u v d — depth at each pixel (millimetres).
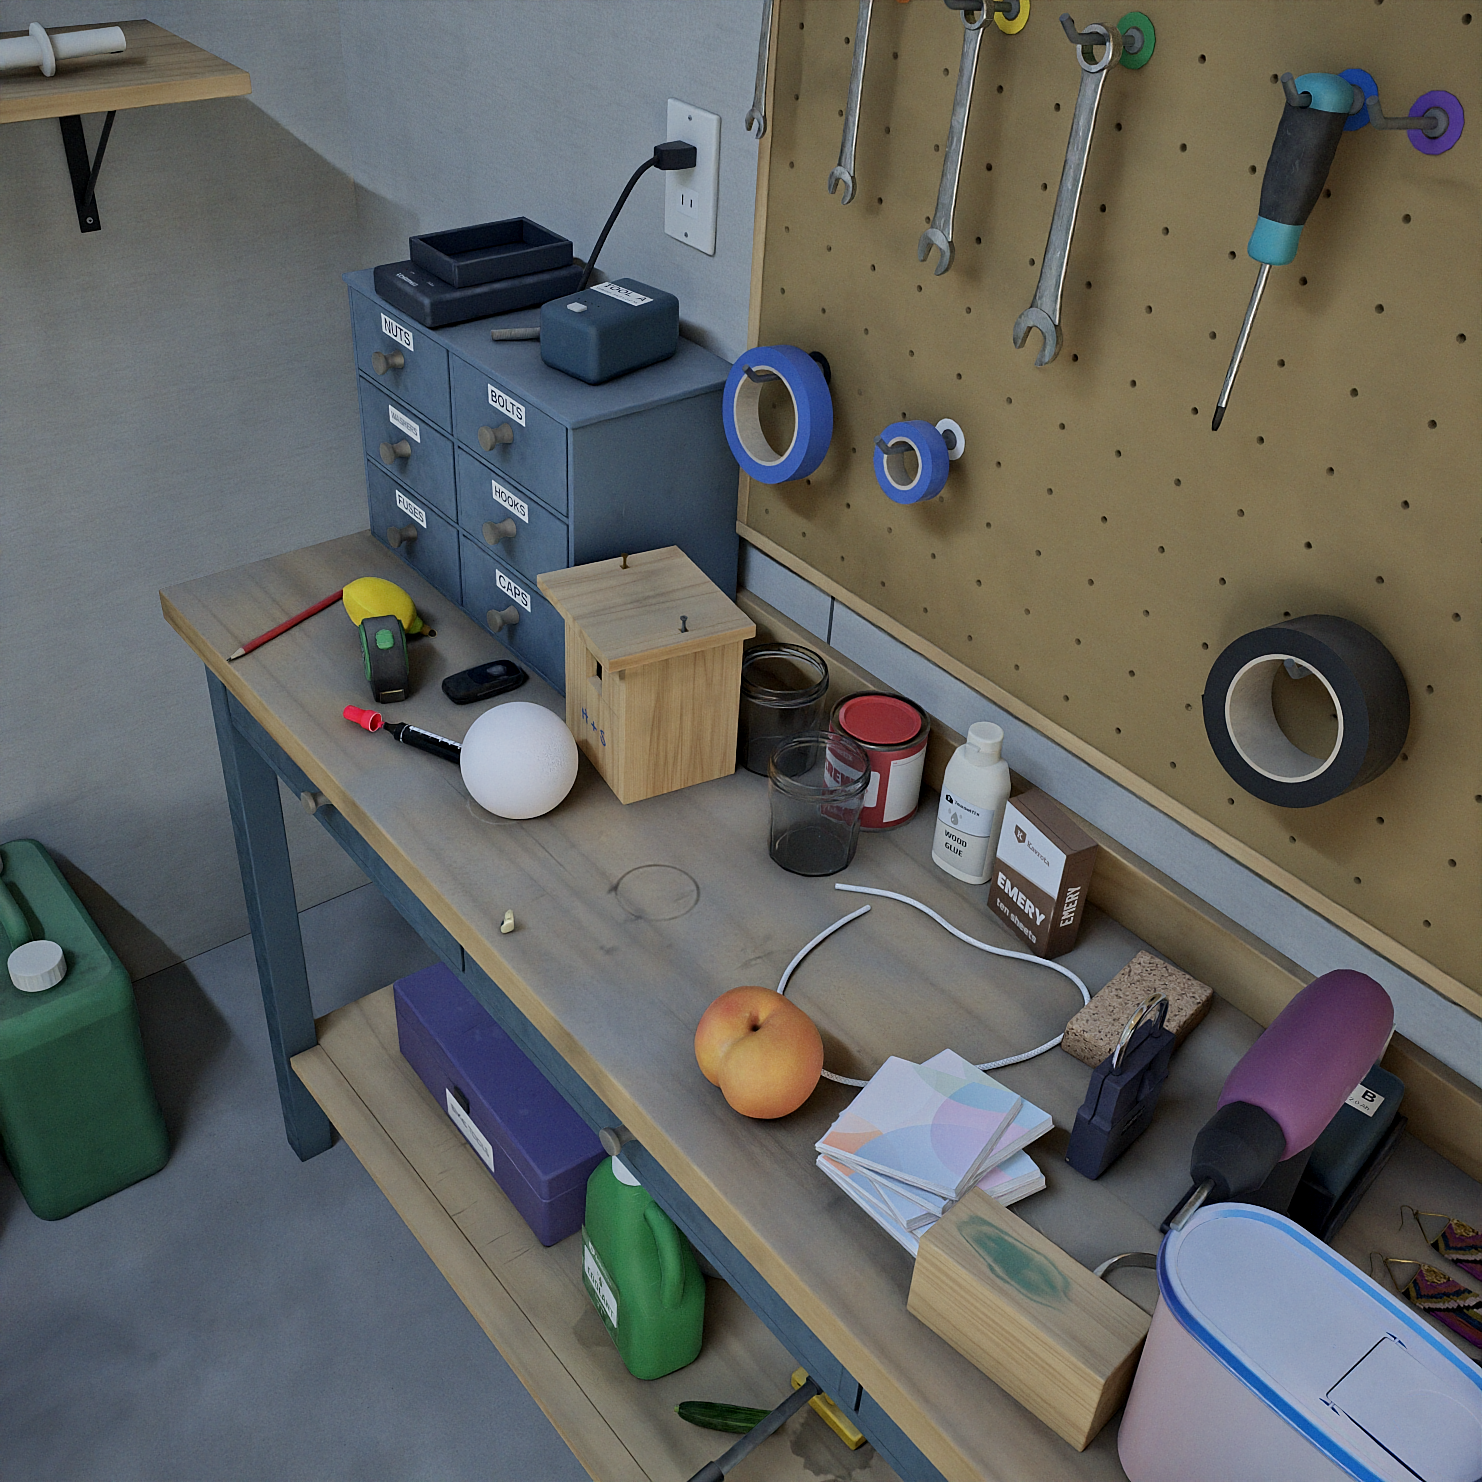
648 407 1342
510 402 1370
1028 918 1225
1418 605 953
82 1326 1864
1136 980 1172
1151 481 1082
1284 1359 762
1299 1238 818
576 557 1379
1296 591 1019
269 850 1774
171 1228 1980
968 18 1030
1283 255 892
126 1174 2006
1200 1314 775
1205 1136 851
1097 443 1108
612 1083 1108
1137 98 989
